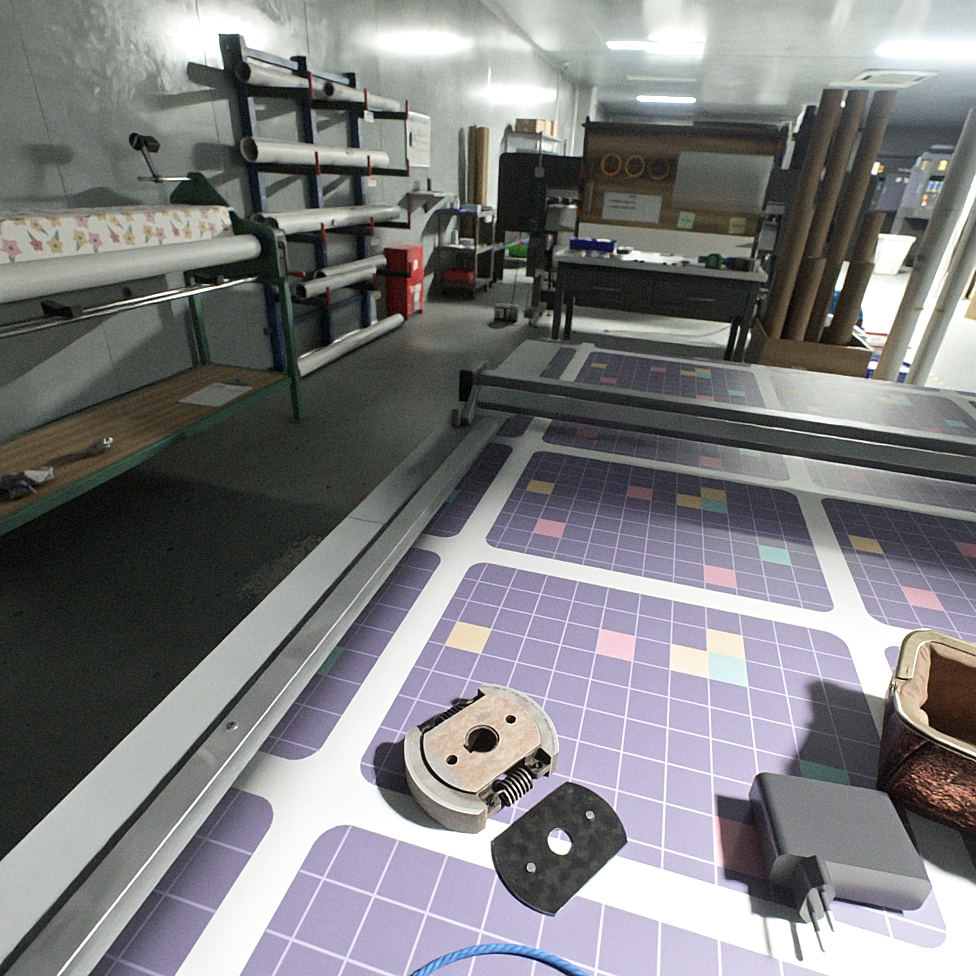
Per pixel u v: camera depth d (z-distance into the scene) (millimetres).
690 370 1302
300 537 2199
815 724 461
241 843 356
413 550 638
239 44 3018
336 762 408
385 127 4702
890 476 875
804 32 6742
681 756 429
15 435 2337
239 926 318
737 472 856
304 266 3994
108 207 2335
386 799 387
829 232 4510
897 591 622
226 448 2823
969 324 6803
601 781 407
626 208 3110
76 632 1707
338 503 2430
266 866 346
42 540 2091
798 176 4315
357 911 328
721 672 504
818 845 342
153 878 337
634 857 363
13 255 1814
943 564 673
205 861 346
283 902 330
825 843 344
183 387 2813
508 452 870
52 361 2428
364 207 4313
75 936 299
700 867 360
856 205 2759
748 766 424
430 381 3850
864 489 832
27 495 1880
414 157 5262
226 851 352
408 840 364
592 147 3020
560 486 786
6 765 1335
